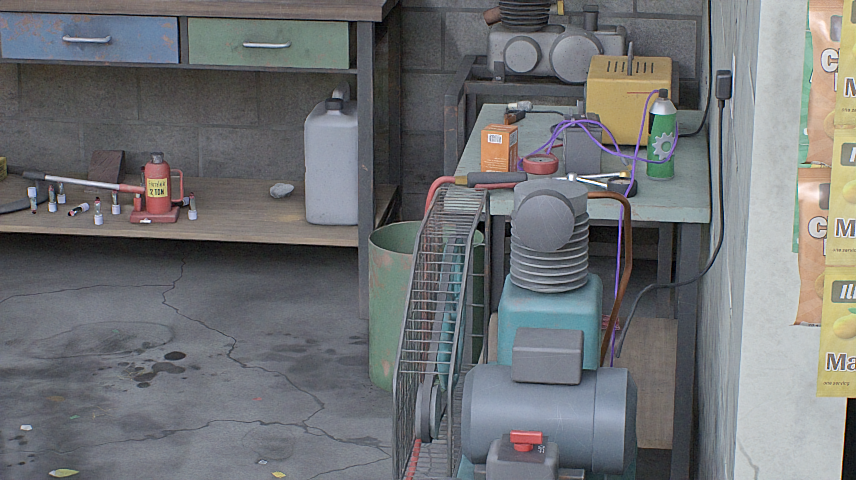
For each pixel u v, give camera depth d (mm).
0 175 5614
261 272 5521
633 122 3929
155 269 5542
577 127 3752
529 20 5110
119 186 5235
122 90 5681
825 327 1459
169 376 4755
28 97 5724
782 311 2167
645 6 5415
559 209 2908
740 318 2254
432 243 2963
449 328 3015
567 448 2768
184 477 4193
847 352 1464
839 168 1422
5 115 5751
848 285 1448
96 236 5835
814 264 1550
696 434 4137
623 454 2757
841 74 1402
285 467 4245
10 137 5770
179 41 4985
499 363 3070
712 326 3351
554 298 3037
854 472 2558
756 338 2180
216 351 4920
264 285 5412
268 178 5708
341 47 4918
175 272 5517
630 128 3933
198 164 5723
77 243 5772
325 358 4876
